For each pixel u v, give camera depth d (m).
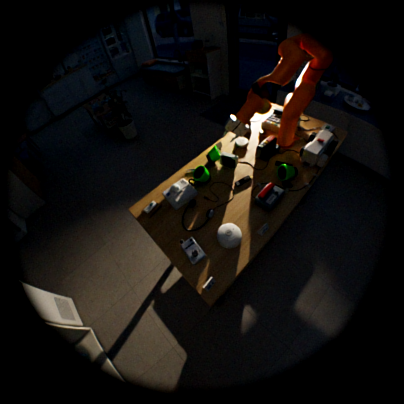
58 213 2.164
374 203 1.599
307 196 1.666
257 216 0.818
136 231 1.837
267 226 0.763
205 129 2.747
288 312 1.222
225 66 2.929
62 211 2.174
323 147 0.889
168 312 1.348
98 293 1.501
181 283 1.471
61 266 1.705
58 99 3.898
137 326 1.308
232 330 1.214
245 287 1.381
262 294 1.329
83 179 2.486
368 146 1.634
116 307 1.413
